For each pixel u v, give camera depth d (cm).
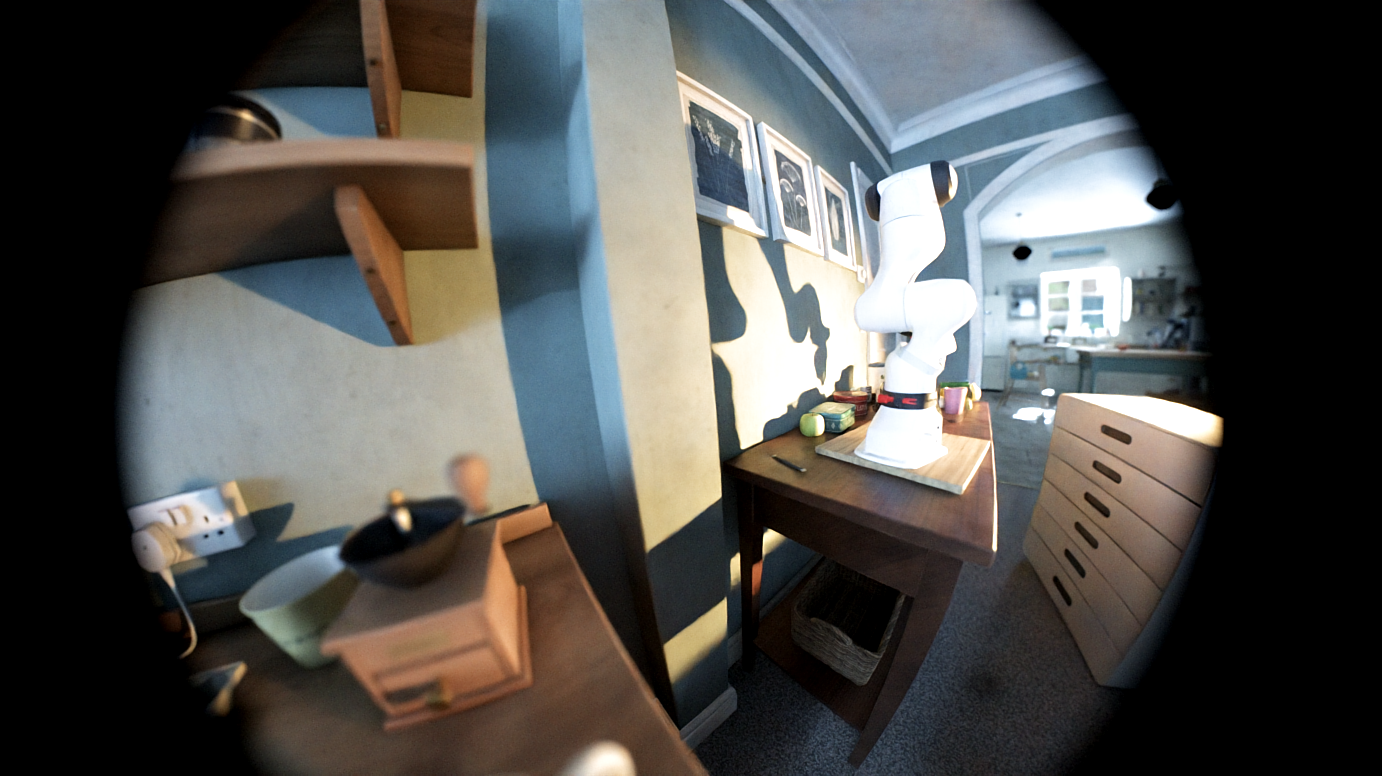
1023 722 39.2
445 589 17.4
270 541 22.6
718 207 61.2
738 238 67.7
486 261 37.0
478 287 36.9
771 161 70.5
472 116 31.6
